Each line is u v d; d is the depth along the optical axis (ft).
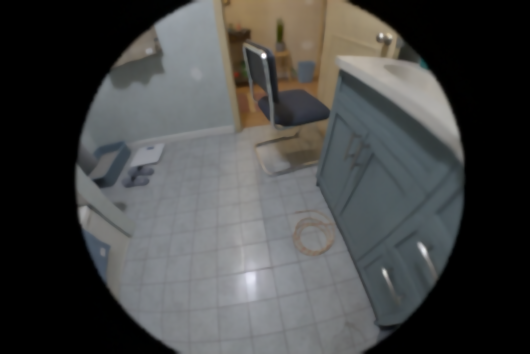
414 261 1.479
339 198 2.920
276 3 6.775
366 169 2.113
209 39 3.756
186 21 3.324
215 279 2.847
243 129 5.975
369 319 2.315
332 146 2.929
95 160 2.660
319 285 2.731
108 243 2.716
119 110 4.467
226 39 3.833
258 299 2.629
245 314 2.484
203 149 5.299
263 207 3.803
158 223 3.603
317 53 8.825
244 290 2.725
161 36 3.419
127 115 4.649
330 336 2.220
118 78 3.811
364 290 2.619
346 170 2.554
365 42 2.722
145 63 3.781
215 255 3.132
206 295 2.672
